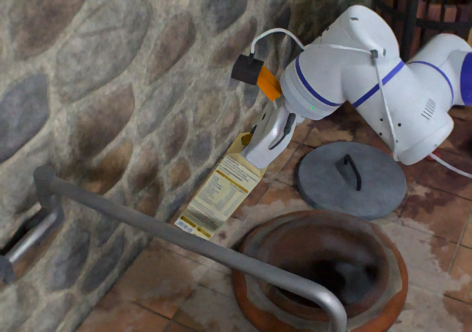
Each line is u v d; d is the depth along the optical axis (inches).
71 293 56.83
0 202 44.72
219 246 39.60
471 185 72.20
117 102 53.68
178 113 65.01
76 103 49.46
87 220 55.92
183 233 40.34
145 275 62.80
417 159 36.86
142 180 61.51
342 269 73.79
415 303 60.02
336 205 68.60
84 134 50.91
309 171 72.59
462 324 58.03
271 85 40.40
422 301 60.17
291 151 76.66
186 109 66.36
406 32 65.75
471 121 81.13
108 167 55.39
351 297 76.36
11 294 48.65
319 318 56.06
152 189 64.69
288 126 38.56
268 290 58.15
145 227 41.12
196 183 73.47
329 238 65.74
